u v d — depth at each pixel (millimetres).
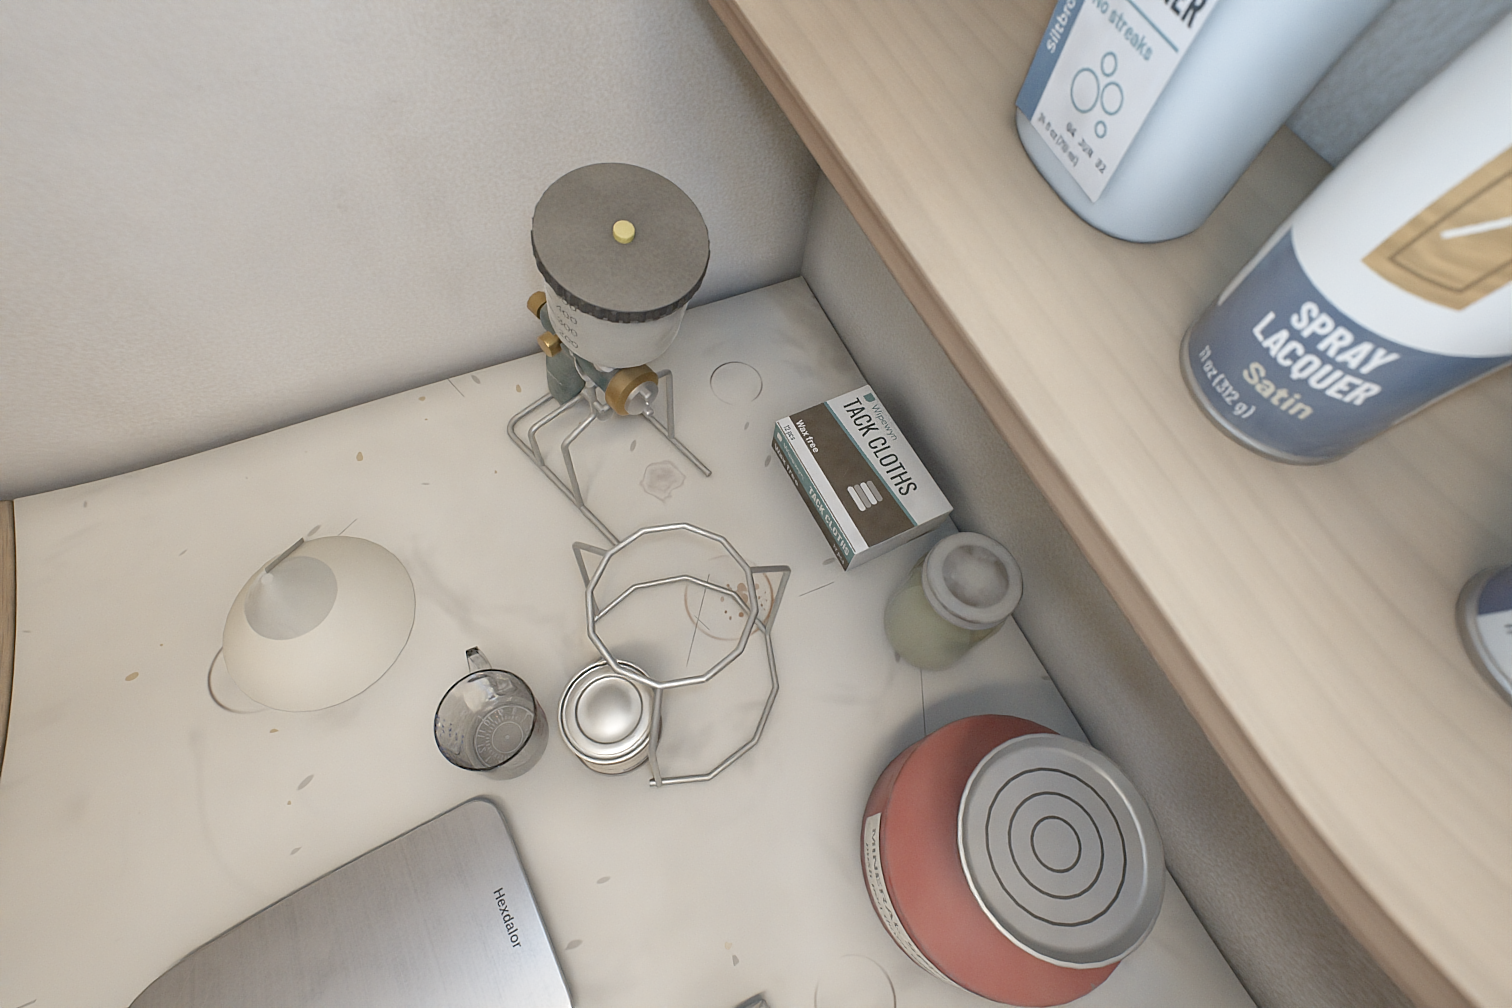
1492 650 221
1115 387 260
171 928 540
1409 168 186
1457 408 269
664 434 751
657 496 722
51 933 540
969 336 266
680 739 622
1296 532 240
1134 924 449
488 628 650
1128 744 607
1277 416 238
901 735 640
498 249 669
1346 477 252
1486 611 224
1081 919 450
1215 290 286
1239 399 244
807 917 571
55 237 516
